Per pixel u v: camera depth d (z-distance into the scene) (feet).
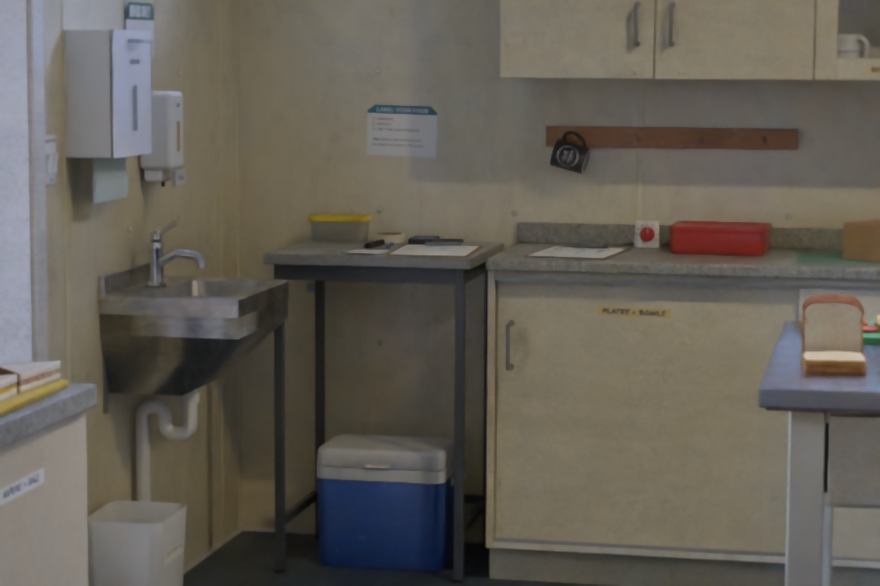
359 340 20.943
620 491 19.044
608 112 20.193
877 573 18.747
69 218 16.705
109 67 16.411
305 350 21.068
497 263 18.846
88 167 17.071
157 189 18.695
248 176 20.995
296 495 21.252
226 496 20.919
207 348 17.258
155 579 16.831
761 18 18.712
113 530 16.805
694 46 18.858
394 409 20.946
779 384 11.811
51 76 16.267
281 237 20.993
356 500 19.764
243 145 20.971
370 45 20.598
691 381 18.804
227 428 20.889
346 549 19.847
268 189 20.967
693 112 20.029
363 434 21.039
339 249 19.658
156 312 17.279
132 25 17.921
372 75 20.627
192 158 19.609
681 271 18.517
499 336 19.118
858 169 19.772
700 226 19.269
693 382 18.801
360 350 20.952
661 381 18.859
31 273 15.969
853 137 19.750
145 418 18.141
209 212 20.143
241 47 20.867
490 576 19.479
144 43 17.078
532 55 19.165
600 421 19.012
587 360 18.976
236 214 20.982
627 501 19.041
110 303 17.352
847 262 18.618
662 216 20.196
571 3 19.041
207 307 17.184
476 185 20.533
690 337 18.763
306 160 20.856
